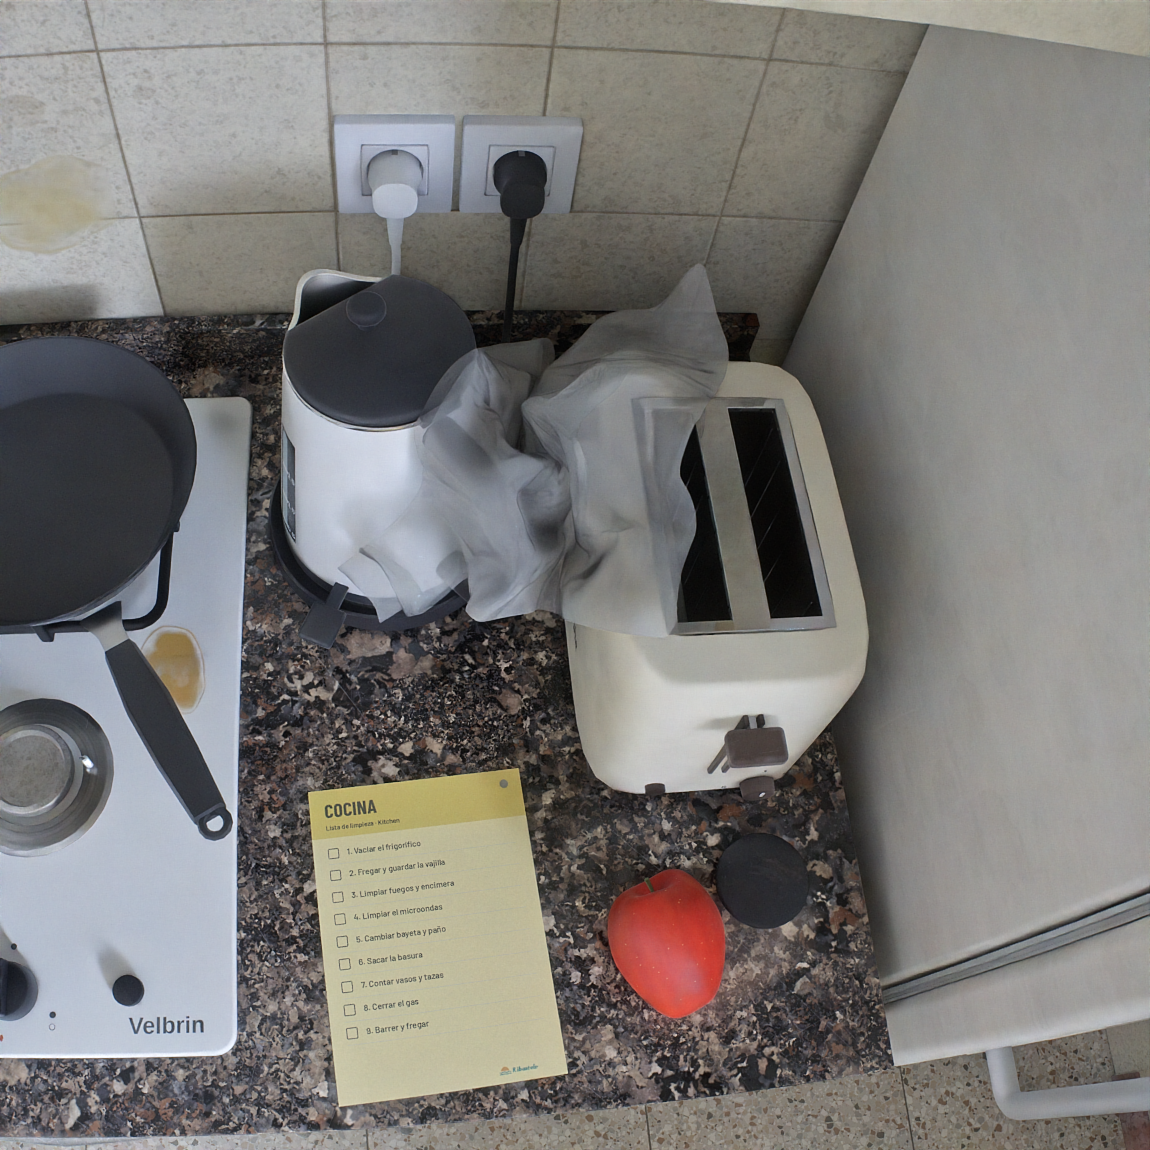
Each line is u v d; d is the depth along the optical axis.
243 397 0.878
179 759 0.624
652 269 0.879
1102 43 0.321
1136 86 0.449
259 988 0.667
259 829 0.716
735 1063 0.679
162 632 0.765
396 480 0.666
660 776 0.708
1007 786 0.598
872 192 0.744
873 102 0.737
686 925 0.648
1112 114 0.469
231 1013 0.651
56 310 0.838
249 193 0.759
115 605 0.692
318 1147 1.395
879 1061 0.689
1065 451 0.533
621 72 0.700
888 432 0.743
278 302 0.866
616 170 0.779
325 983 0.674
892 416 0.736
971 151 0.604
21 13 0.598
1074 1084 1.542
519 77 0.696
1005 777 0.600
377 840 0.722
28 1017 0.631
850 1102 1.503
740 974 0.708
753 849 0.739
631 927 0.650
